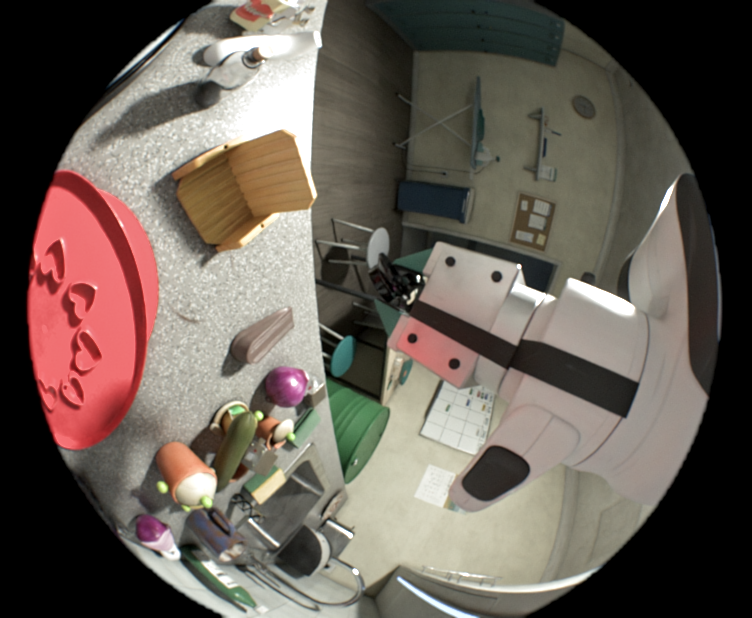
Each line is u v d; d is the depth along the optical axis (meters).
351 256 2.138
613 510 0.406
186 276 0.188
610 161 1.257
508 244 2.422
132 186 0.103
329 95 1.157
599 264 1.855
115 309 0.118
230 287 0.244
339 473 0.863
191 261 0.189
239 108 0.159
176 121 0.110
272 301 0.315
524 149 1.808
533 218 2.119
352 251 2.140
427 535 0.987
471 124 1.954
